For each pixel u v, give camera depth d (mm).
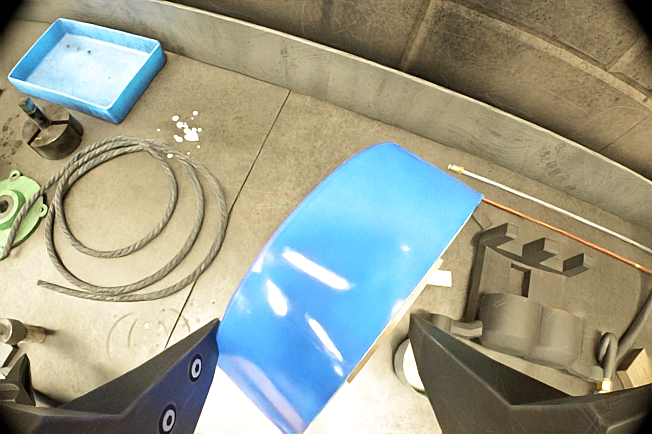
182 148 413
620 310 400
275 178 412
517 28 304
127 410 65
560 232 424
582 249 426
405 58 386
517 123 378
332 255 97
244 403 322
